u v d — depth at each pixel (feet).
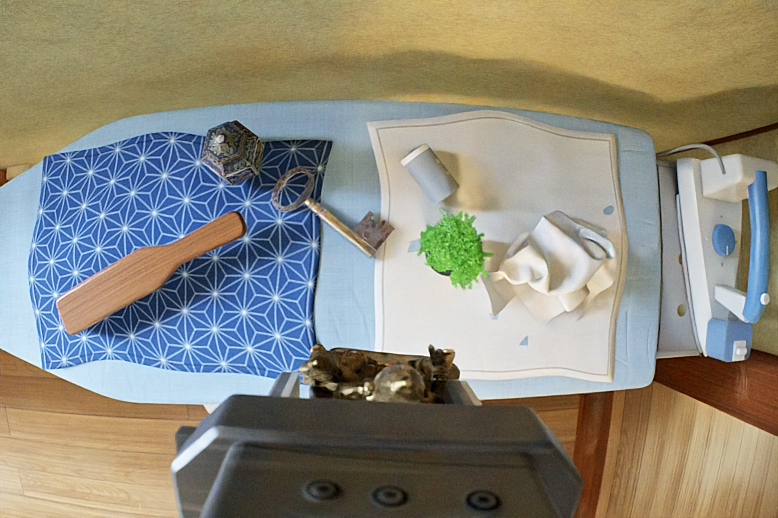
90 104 2.007
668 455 4.861
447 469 0.413
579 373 1.949
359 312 1.867
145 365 1.835
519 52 1.682
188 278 1.804
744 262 2.316
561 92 2.121
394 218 1.829
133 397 1.848
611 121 2.504
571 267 1.768
